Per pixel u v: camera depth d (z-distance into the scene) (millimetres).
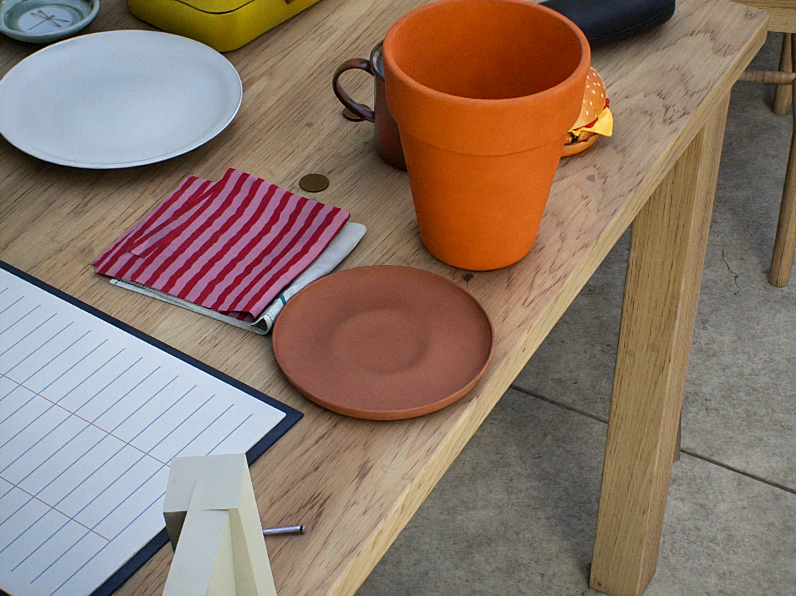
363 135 1336
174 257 1202
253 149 1320
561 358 2241
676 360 1690
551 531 2005
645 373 1702
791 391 2194
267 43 1442
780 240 2316
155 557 997
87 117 1342
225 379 1112
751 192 2530
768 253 2417
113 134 1324
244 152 1317
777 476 2076
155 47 1409
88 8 1457
